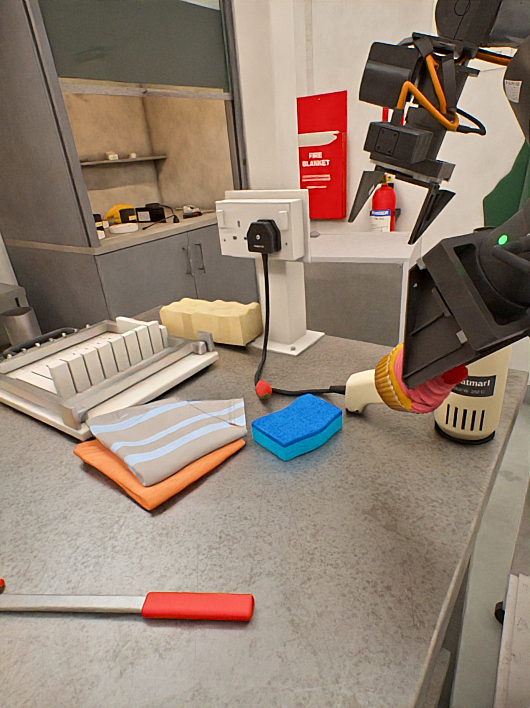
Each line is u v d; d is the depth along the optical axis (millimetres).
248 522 440
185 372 707
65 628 359
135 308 2079
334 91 2106
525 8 503
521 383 635
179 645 338
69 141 1686
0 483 526
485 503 462
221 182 2638
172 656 332
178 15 2021
